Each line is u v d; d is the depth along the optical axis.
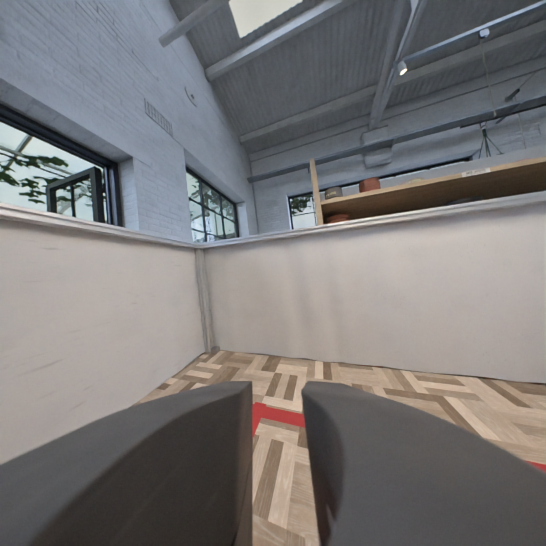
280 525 0.209
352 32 1.951
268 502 0.231
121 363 0.420
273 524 0.210
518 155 0.793
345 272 0.553
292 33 1.873
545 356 0.409
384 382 0.449
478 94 2.312
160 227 1.287
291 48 2.071
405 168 2.666
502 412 0.340
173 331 0.570
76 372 0.345
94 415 0.362
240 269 0.686
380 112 2.362
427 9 1.794
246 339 0.674
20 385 0.281
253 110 2.715
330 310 0.569
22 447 0.276
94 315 0.385
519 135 2.181
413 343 0.489
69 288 0.352
